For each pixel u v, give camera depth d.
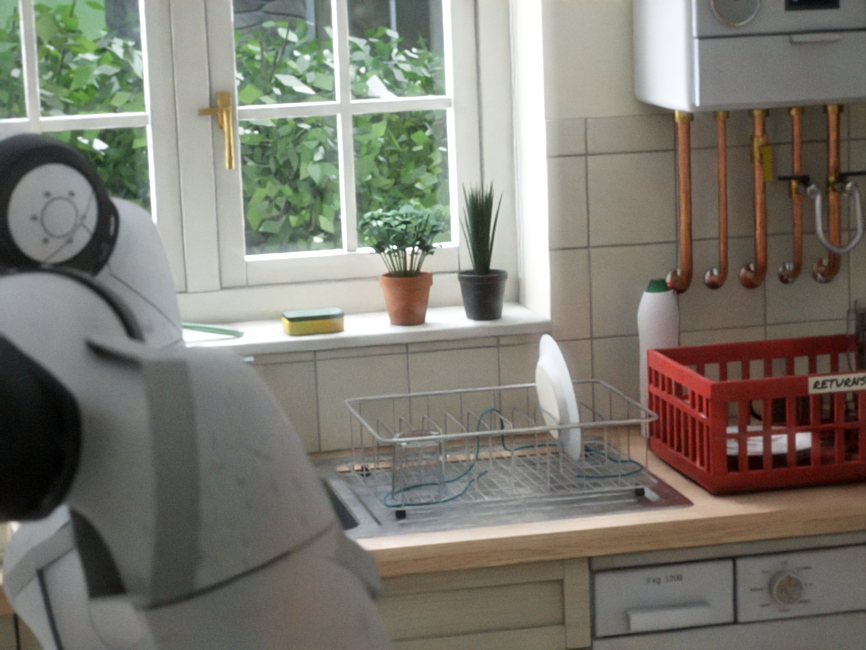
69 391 1.041
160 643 1.080
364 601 1.098
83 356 1.089
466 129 3.814
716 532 3.137
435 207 3.707
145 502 1.058
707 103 3.376
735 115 3.695
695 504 3.204
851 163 3.752
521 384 3.688
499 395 3.685
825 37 3.390
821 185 3.747
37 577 1.709
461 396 3.502
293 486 1.076
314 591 1.069
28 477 1.035
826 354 3.555
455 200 3.838
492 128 3.811
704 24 3.362
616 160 3.663
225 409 1.065
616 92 3.651
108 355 1.108
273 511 1.063
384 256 3.818
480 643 3.130
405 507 3.182
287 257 3.783
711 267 3.728
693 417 3.309
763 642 3.257
